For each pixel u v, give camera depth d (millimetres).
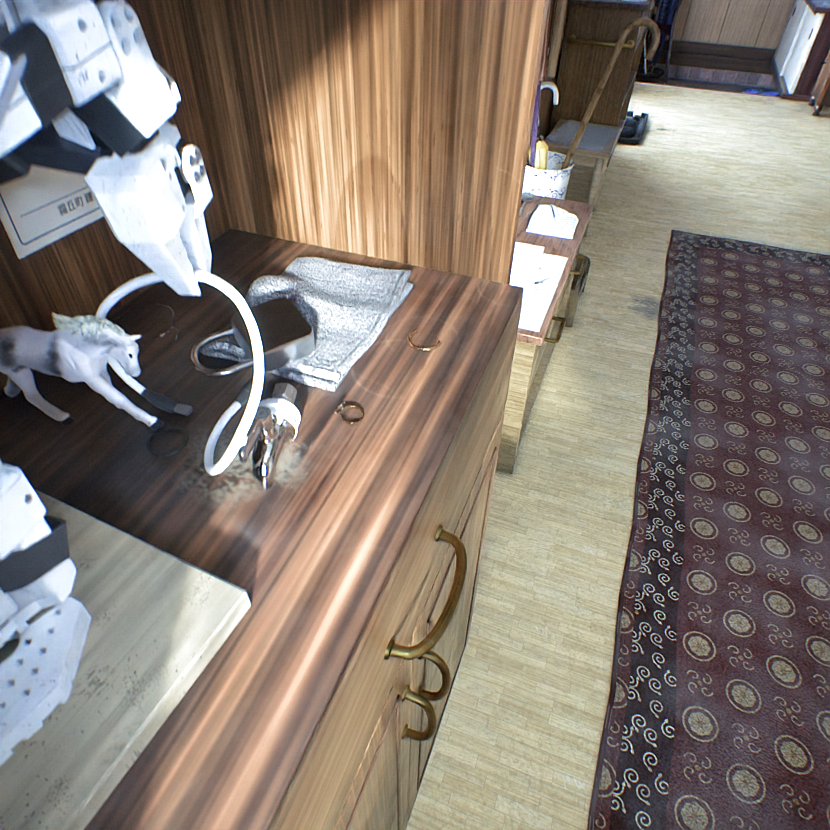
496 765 1116
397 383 525
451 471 521
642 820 1049
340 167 640
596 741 1150
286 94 610
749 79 5534
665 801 1071
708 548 1476
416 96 565
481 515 849
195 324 588
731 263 2565
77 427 478
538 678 1238
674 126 3972
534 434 1775
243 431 387
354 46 557
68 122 313
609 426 1806
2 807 271
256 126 645
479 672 1245
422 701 581
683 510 1563
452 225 636
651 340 2142
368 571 384
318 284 628
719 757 1126
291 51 581
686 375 1985
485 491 819
